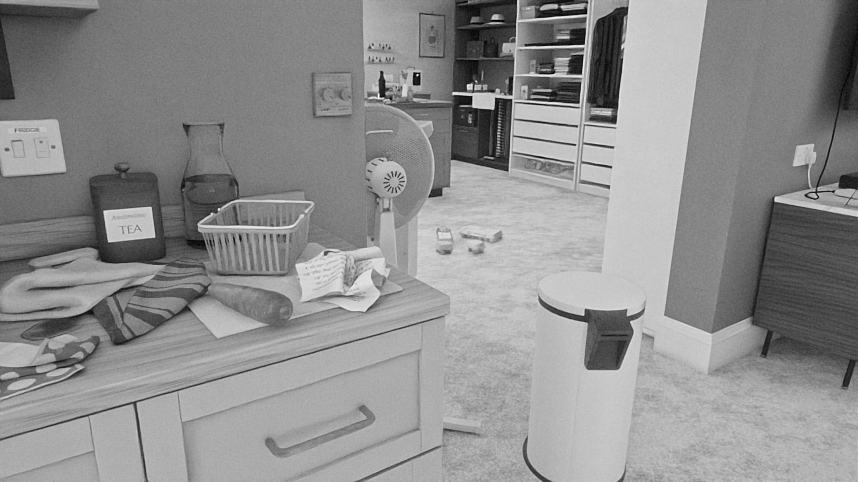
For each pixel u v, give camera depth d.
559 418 1.679
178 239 1.052
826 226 2.234
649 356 2.552
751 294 2.512
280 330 0.696
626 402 1.670
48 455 0.563
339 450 0.776
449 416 2.092
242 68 1.074
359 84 1.217
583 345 1.589
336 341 0.717
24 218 0.936
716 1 2.167
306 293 0.784
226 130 1.084
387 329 0.758
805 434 2.017
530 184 6.317
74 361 0.605
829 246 2.236
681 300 2.476
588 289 1.657
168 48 0.996
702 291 2.390
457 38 7.493
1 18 0.860
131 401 0.592
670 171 2.512
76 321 0.713
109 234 0.895
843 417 2.120
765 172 2.322
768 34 2.089
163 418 0.620
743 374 2.411
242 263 0.844
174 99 1.021
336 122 1.208
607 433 1.664
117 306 0.723
